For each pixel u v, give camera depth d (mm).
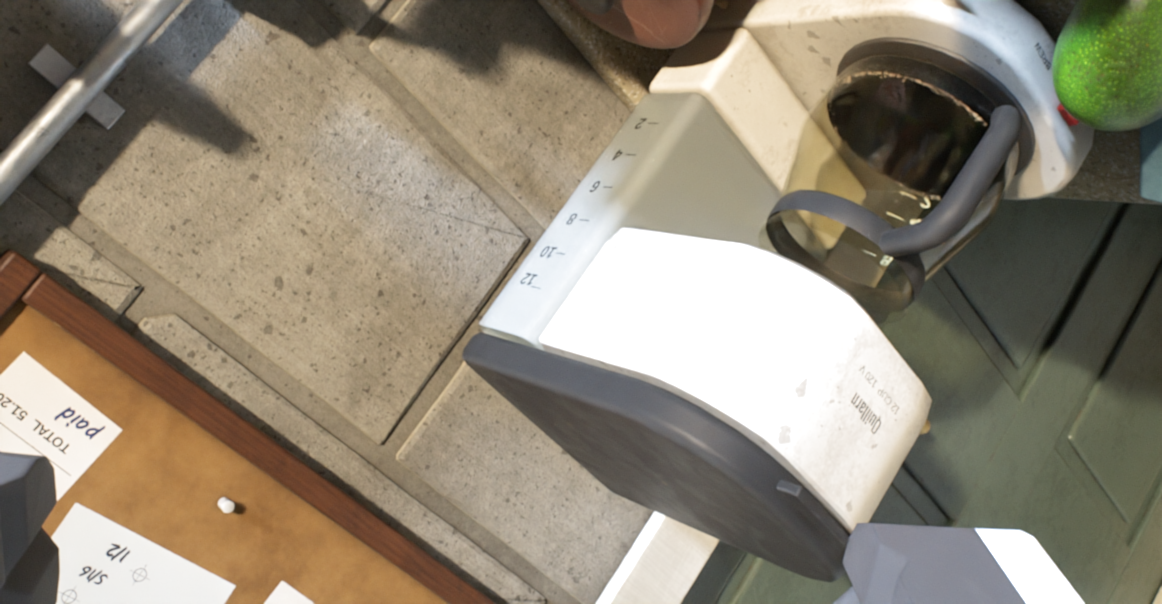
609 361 644
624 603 936
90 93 649
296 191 757
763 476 587
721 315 613
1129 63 582
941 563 92
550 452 900
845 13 717
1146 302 1486
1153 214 1465
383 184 792
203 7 709
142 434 704
